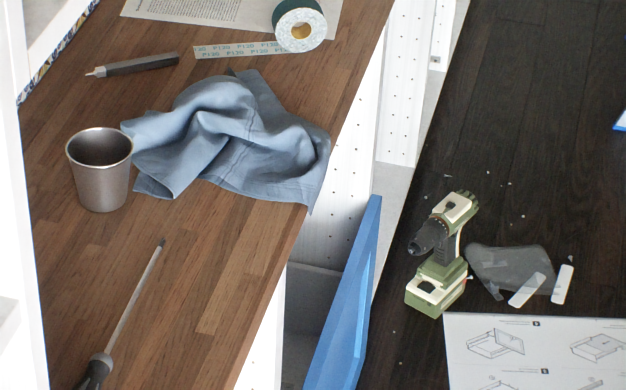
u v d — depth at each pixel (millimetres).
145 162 1544
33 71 701
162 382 1286
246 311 1369
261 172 1545
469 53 3462
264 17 1821
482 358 2598
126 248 1436
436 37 3159
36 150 1565
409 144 2873
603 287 2777
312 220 2273
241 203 1505
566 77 3395
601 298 2750
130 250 1434
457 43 3498
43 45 707
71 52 1731
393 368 2567
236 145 1558
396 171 2895
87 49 1739
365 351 2452
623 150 3159
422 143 2981
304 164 1553
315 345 2388
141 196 1507
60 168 1540
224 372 1301
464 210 2584
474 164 3089
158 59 1705
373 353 2596
